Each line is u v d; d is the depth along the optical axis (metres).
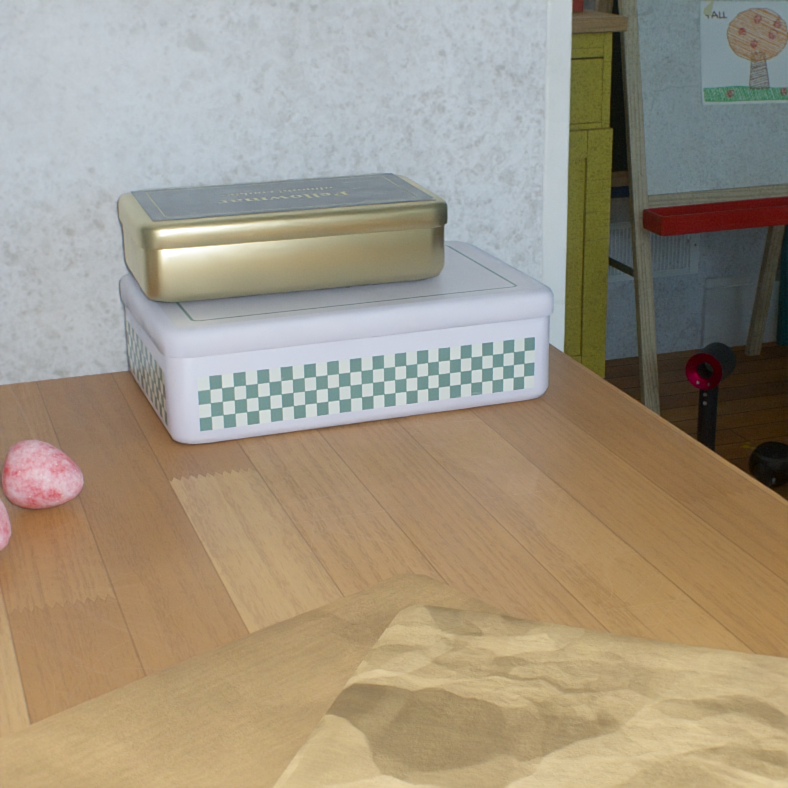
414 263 0.799
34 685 0.533
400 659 0.539
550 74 0.917
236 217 0.765
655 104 3.213
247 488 0.702
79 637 0.566
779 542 0.638
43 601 0.595
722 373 3.102
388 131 0.895
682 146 3.243
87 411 0.805
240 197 0.809
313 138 0.881
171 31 0.837
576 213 3.214
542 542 0.641
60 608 0.589
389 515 0.670
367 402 0.775
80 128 0.837
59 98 0.828
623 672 0.531
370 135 0.892
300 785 0.465
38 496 0.669
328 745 0.486
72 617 0.582
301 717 0.506
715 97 3.252
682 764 0.474
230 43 0.849
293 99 0.870
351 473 0.717
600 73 3.144
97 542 0.647
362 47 0.874
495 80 0.907
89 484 0.709
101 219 0.856
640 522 0.659
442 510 0.675
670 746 0.484
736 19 3.251
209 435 0.751
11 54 0.813
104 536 0.653
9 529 0.627
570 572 0.613
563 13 0.908
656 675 0.529
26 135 0.828
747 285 3.928
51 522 0.667
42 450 0.671
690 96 3.237
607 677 0.527
